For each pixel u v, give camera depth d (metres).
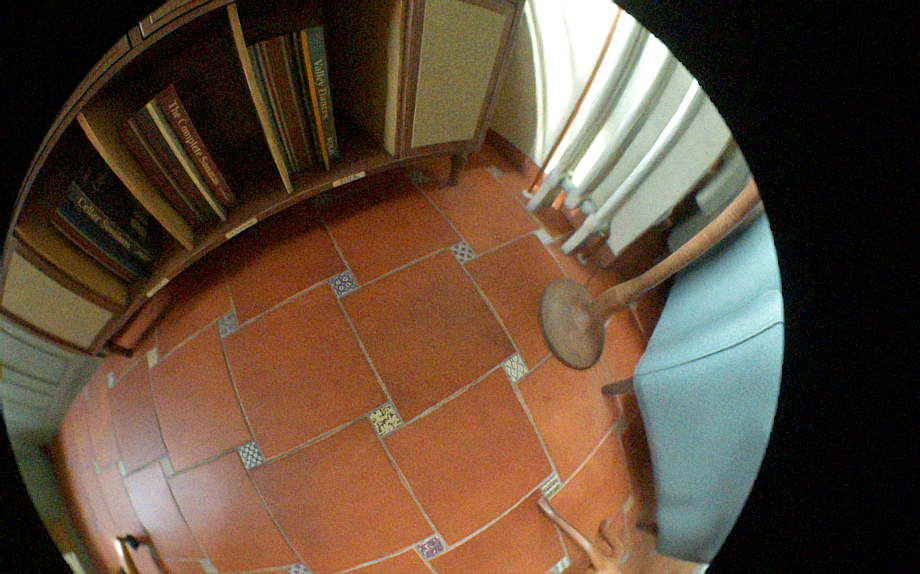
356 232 0.589
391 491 0.416
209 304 0.524
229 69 0.260
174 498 0.364
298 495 0.405
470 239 0.592
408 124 0.370
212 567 0.307
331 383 0.478
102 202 0.172
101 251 0.232
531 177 0.685
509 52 0.215
